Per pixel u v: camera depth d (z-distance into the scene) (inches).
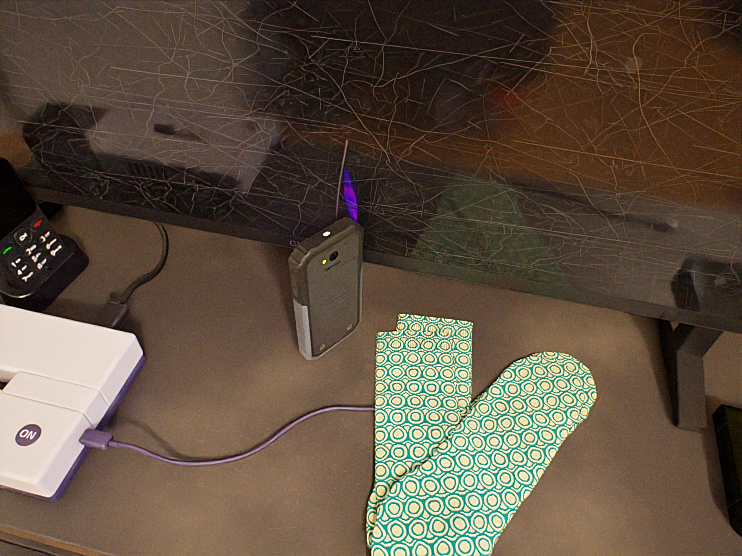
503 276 16.98
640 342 19.06
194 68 14.10
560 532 14.64
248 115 14.77
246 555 14.02
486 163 14.12
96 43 14.24
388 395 17.06
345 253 15.57
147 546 14.09
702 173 12.94
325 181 15.83
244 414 16.71
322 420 16.65
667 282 15.60
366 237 17.10
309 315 16.10
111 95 15.37
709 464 16.08
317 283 15.45
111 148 16.88
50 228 19.33
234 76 13.99
